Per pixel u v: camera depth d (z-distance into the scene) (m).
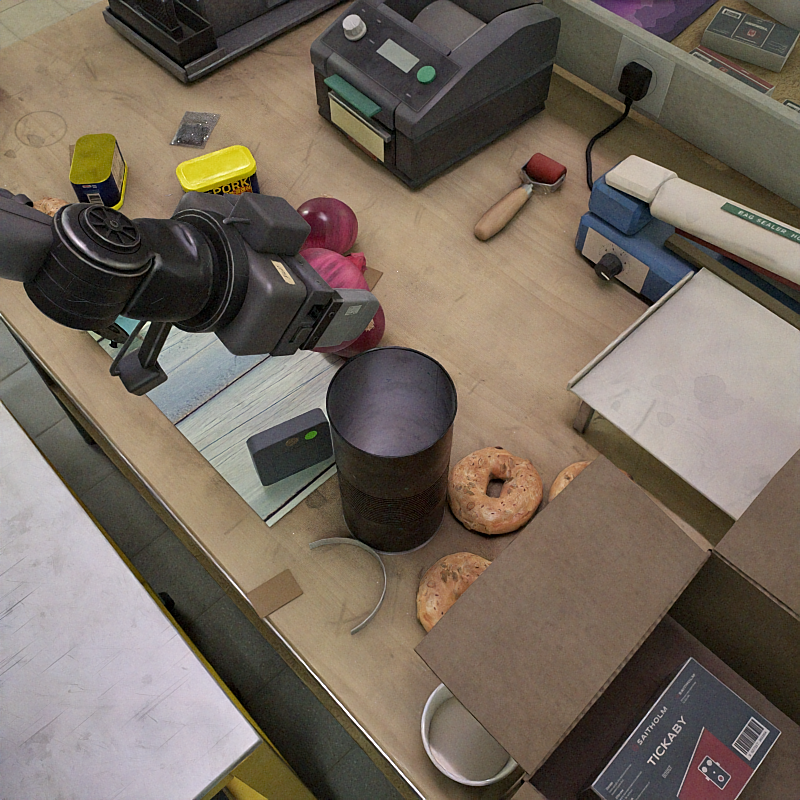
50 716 0.665
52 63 1.161
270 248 0.459
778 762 0.657
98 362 0.878
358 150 1.057
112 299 0.389
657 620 0.582
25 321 0.909
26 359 1.954
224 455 0.814
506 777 0.656
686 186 0.826
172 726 0.661
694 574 0.600
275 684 1.545
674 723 0.615
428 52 0.936
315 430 0.753
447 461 0.661
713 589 0.637
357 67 0.961
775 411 0.758
